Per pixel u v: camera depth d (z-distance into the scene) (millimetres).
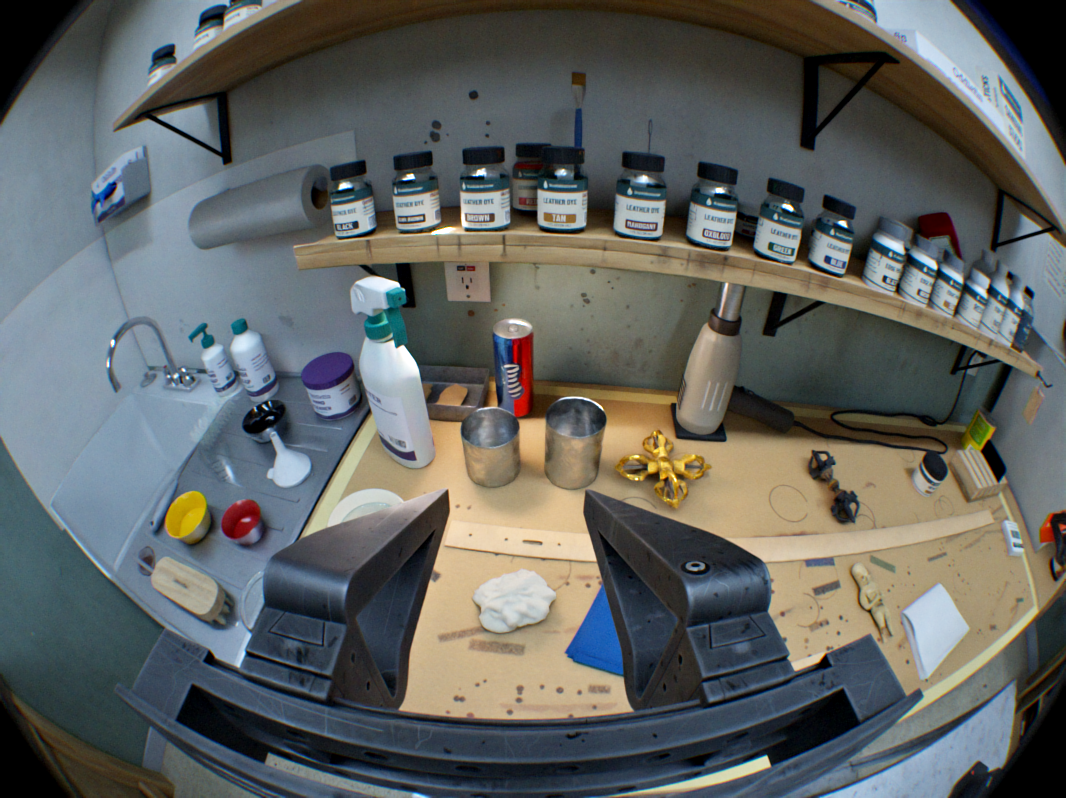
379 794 708
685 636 65
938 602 288
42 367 425
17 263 246
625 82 404
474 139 482
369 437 609
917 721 560
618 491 529
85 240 508
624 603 103
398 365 465
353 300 445
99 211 469
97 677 408
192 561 428
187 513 491
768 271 353
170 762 501
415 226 415
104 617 558
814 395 656
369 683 69
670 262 370
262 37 237
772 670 53
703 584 67
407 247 396
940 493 454
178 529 461
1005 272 252
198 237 468
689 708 52
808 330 580
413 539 103
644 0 270
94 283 590
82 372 594
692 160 458
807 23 185
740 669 54
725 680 53
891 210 406
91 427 640
